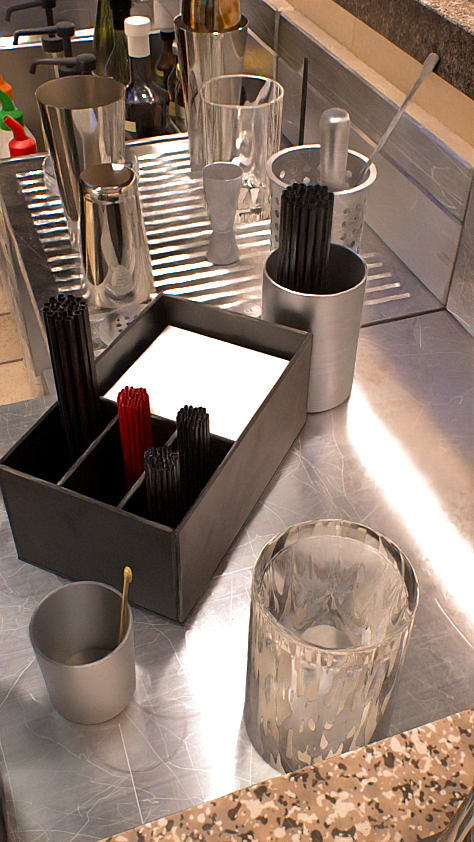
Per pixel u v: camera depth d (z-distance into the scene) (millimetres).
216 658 599
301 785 219
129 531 568
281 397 675
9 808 520
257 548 672
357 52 1032
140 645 606
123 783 533
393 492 718
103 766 541
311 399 778
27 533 629
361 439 766
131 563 592
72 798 525
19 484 591
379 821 213
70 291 934
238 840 209
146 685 583
